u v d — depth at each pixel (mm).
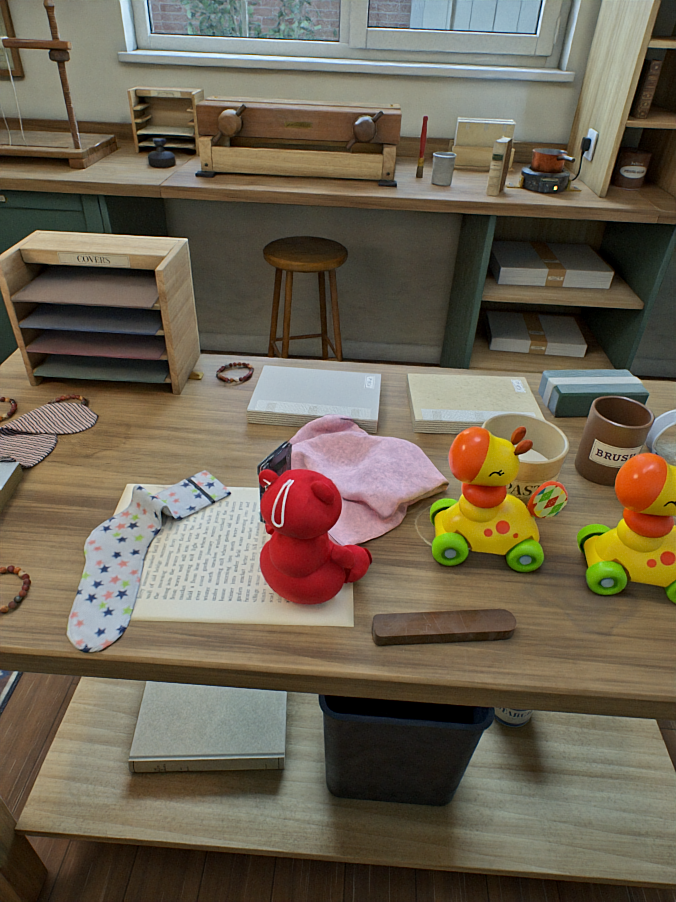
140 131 2207
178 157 2223
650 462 612
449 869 1038
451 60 2295
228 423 937
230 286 2762
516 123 2305
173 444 889
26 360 976
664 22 2096
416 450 846
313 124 1956
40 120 2367
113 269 1003
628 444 798
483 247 2005
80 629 624
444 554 707
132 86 2310
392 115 1927
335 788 1085
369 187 1965
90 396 985
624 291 2176
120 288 941
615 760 1182
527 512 698
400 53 2292
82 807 1083
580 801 1119
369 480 779
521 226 2491
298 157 1982
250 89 2292
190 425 929
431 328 2824
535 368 2278
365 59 2311
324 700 939
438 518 737
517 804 1111
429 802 1091
